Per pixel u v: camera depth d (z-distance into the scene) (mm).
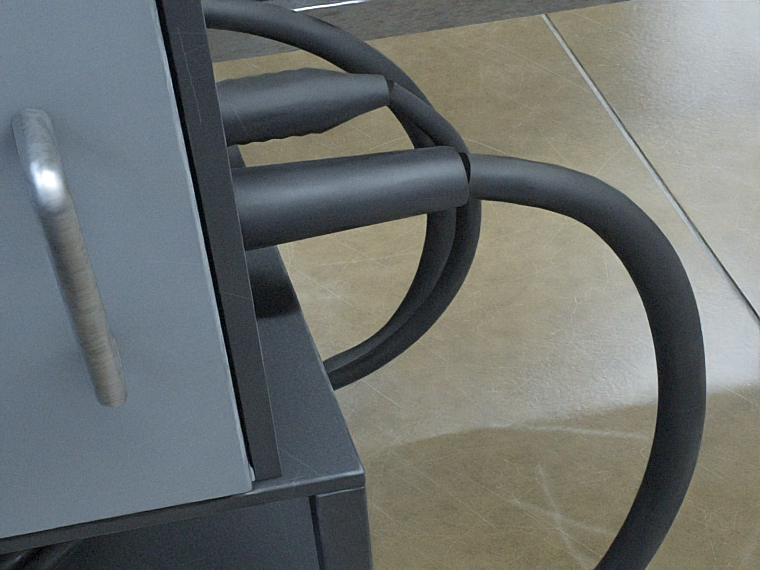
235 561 795
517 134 1497
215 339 539
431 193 602
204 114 469
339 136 1504
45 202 425
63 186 427
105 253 495
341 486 632
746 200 1413
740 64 1568
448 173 602
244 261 523
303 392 661
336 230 606
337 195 594
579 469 1186
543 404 1236
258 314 697
